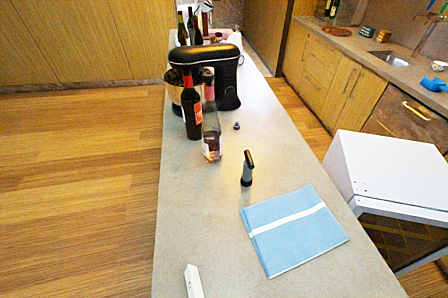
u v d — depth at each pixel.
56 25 2.271
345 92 1.979
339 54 1.996
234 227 0.601
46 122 2.249
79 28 2.337
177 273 0.508
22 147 1.966
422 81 1.382
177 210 0.629
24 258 1.296
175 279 0.499
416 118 1.369
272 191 0.700
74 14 2.244
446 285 1.324
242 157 0.807
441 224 0.741
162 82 2.994
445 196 0.805
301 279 0.515
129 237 1.425
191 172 0.738
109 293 1.193
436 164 0.933
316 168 0.788
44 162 1.852
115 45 2.536
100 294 1.187
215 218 0.618
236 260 0.537
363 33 2.201
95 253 1.340
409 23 1.931
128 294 1.194
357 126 1.882
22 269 1.253
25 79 2.552
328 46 2.139
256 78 1.318
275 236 0.583
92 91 2.761
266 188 0.707
